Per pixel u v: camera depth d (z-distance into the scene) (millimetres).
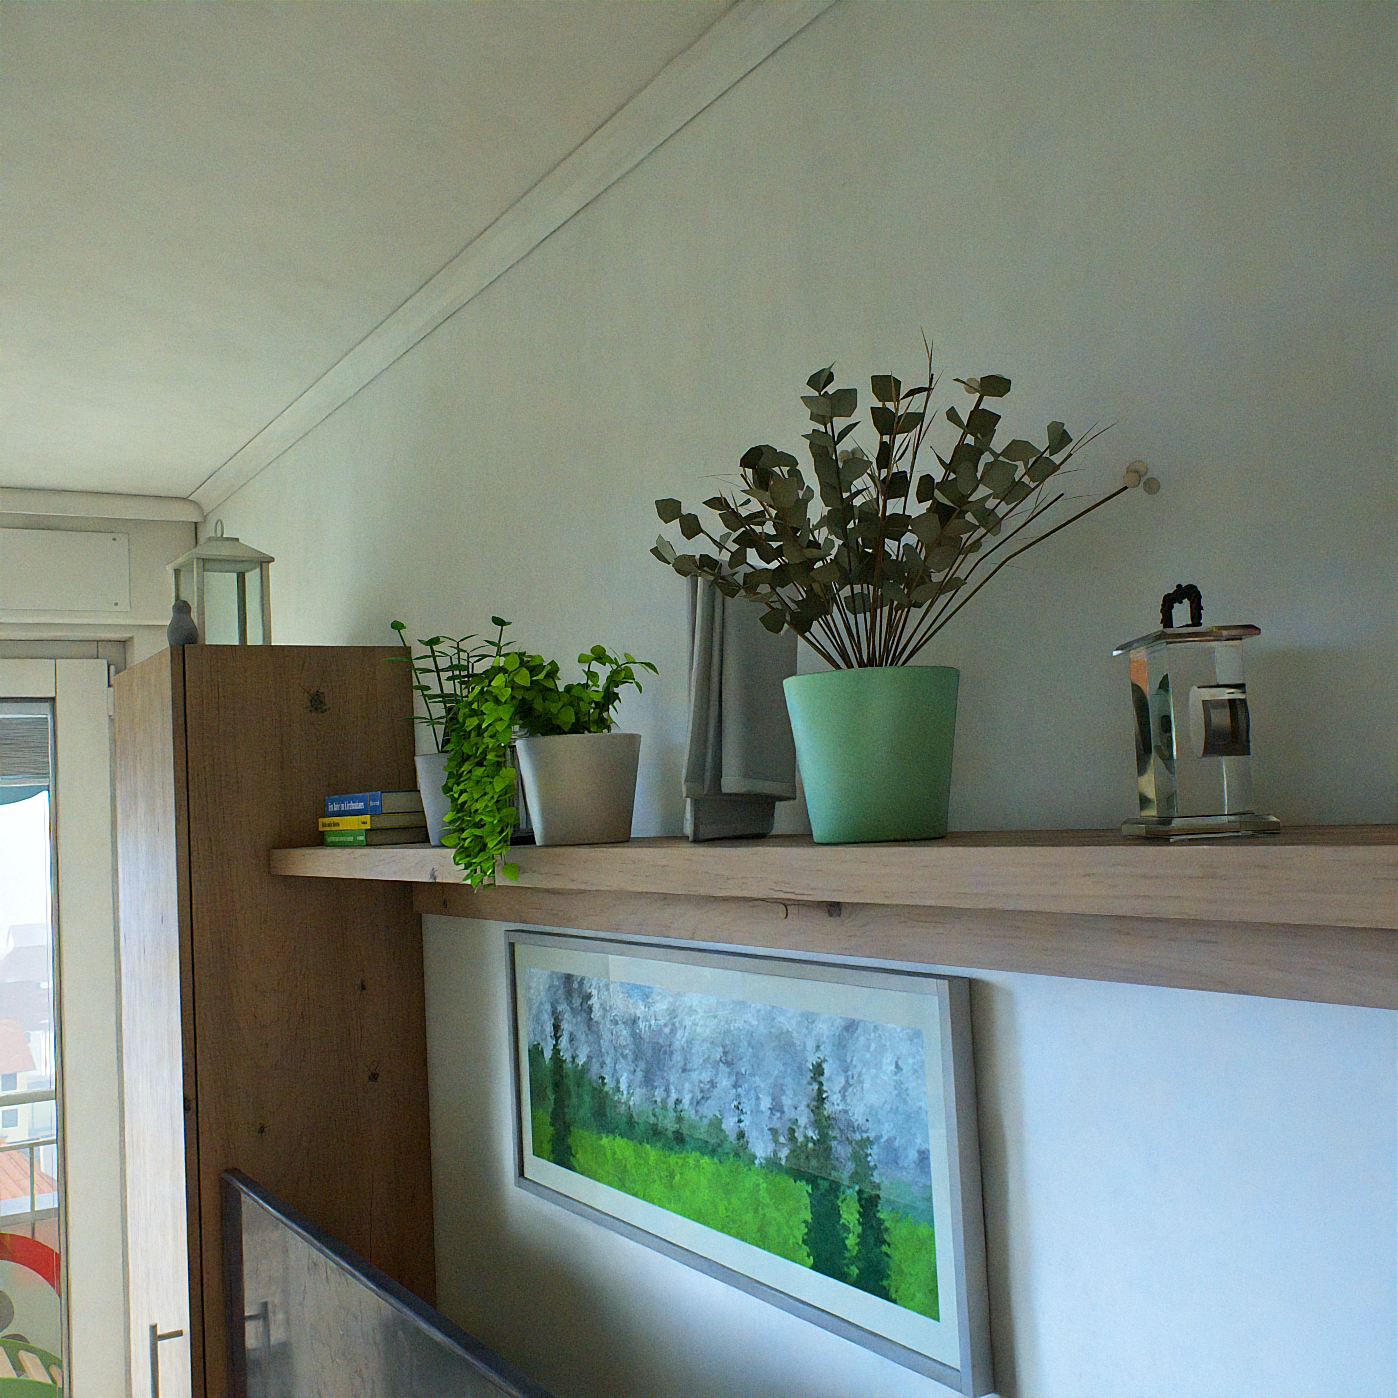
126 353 2351
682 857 1146
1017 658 1156
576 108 1608
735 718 1261
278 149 1670
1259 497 964
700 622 1254
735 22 1437
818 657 1379
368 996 2206
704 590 1256
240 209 1826
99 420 2723
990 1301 1190
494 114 1612
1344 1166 916
